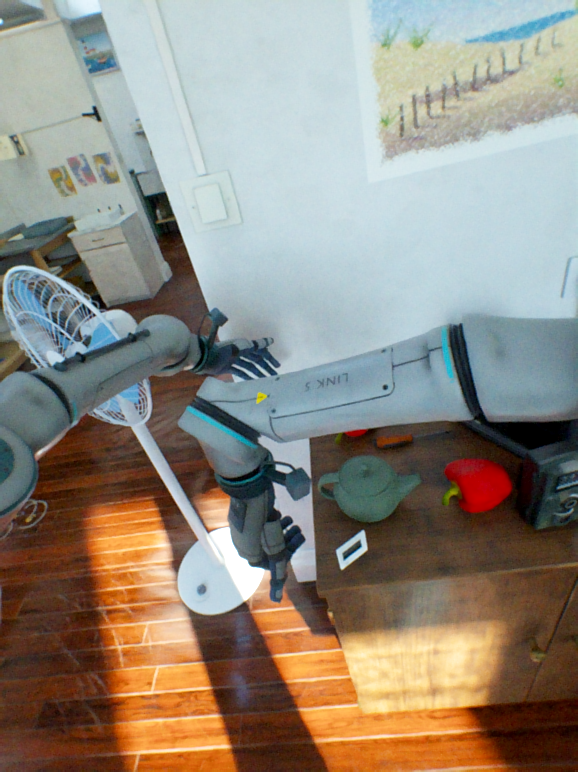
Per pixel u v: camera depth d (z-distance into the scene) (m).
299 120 0.606
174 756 1.061
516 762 0.930
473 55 0.562
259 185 0.659
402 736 1.005
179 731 1.102
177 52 0.558
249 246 0.718
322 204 0.677
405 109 0.598
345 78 0.577
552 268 0.748
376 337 0.832
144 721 1.138
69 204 3.923
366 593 0.590
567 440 0.542
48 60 3.272
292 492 0.353
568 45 0.556
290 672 1.164
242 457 0.370
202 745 1.068
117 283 3.878
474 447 0.724
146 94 0.586
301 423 0.323
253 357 0.767
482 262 0.739
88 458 2.147
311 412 0.315
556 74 0.575
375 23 0.541
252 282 0.758
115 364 0.464
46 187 3.831
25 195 3.871
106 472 2.027
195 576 1.438
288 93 0.587
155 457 1.102
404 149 0.629
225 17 0.537
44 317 0.764
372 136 0.618
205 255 0.727
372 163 0.640
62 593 1.519
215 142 0.622
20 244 3.400
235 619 1.316
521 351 0.241
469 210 0.685
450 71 0.572
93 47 5.113
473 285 0.766
